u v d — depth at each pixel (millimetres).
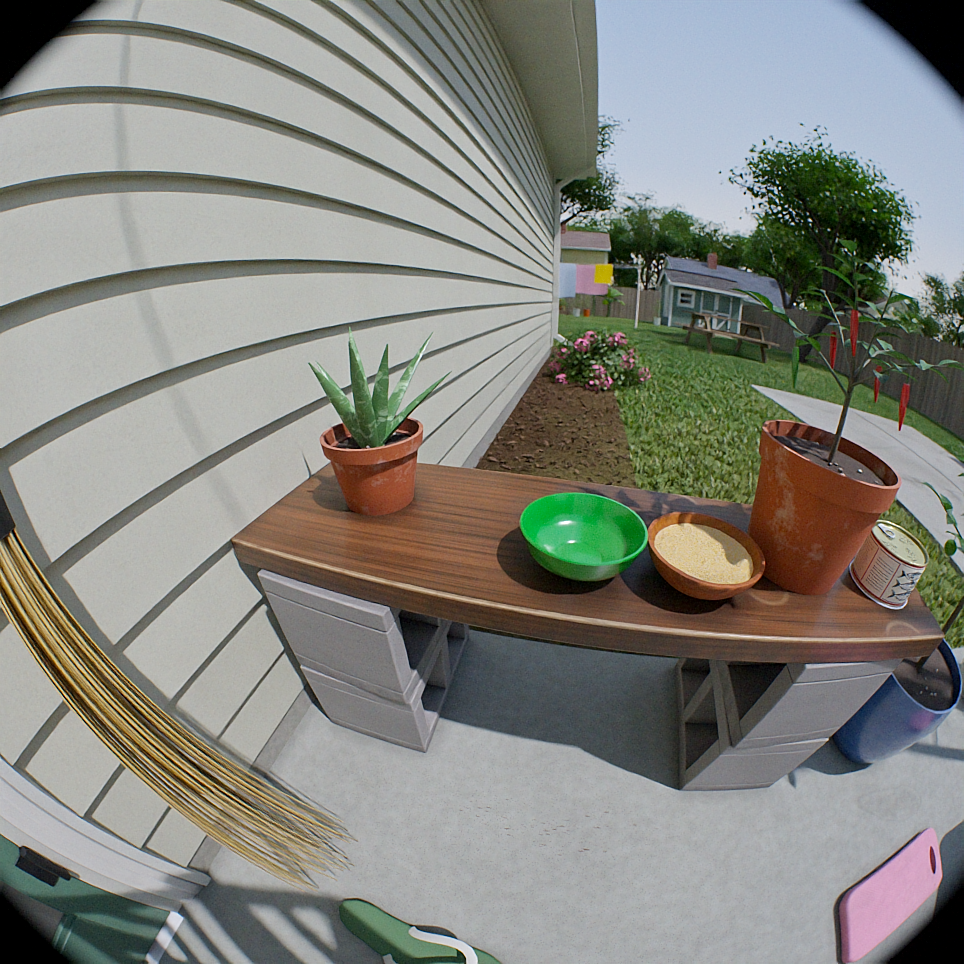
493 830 447
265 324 445
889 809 245
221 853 337
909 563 249
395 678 446
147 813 240
